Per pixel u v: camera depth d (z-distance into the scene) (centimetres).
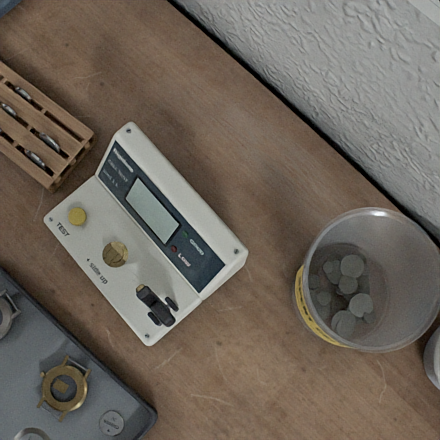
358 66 40.0
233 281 48.9
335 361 47.5
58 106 50.2
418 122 39.4
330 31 39.3
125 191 46.2
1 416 46.1
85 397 45.8
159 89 52.5
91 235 47.0
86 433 45.8
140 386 47.1
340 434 46.2
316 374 47.2
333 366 47.4
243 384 47.1
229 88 52.5
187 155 51.2
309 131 51.7
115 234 47.0
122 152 44.5
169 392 47.0
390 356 47.5
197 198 43.3
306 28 41.4
